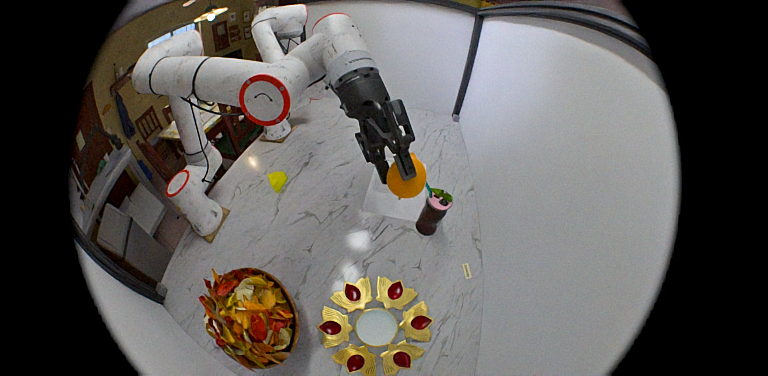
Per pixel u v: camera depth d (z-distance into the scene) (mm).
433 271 505
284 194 668
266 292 305
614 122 110
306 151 839
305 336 359
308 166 774
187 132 372
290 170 753
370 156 321
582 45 134
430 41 856
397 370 302
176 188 368
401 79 1072
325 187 702
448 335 372
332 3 762
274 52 481
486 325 358
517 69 424
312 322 389
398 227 605
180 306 300
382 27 849
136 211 891
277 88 203
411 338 373
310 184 708
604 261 108
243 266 465
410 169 254
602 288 91
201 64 168
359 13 801
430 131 1006
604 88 116
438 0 641
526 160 393
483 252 532
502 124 543
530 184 365
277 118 236
